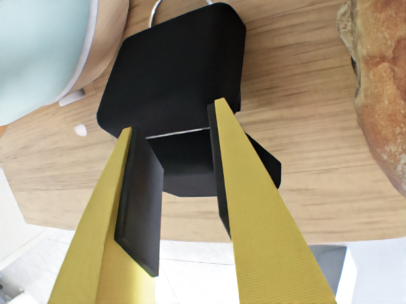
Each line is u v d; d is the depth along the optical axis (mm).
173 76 108
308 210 149
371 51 76
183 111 105
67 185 241
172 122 113
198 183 130
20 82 112
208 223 182
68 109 206
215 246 1074
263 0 123
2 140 280
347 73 118
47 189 262
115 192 60
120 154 69
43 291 2289
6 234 597
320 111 129
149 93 111
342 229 143
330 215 144
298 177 145
